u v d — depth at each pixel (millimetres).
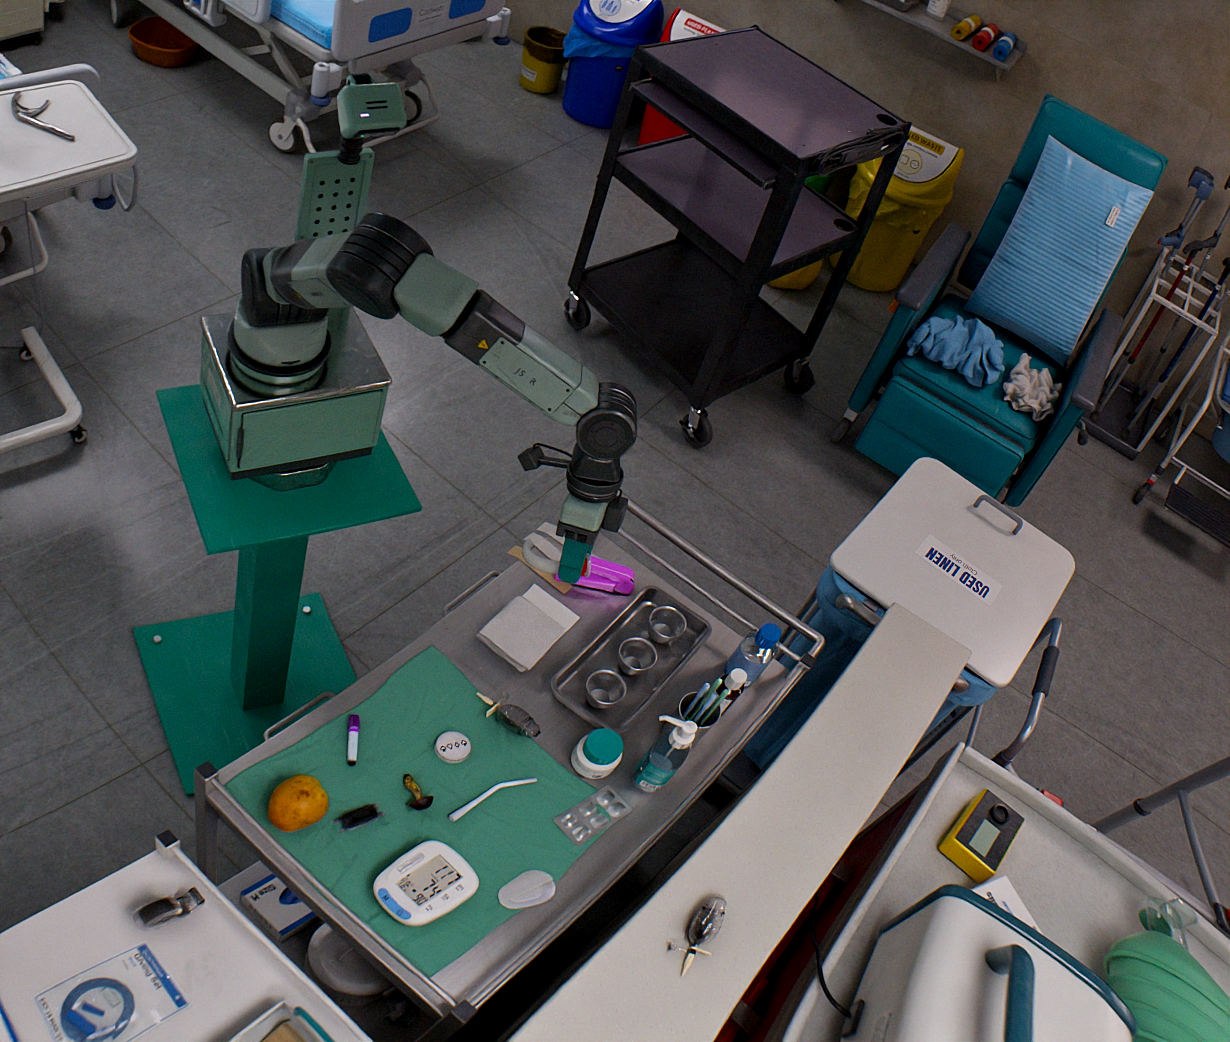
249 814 1109
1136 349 3114
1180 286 3227
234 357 1581
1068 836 1087
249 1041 874
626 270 3540
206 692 2141
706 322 3336
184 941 995
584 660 1438
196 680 2166
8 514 2504
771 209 2704
